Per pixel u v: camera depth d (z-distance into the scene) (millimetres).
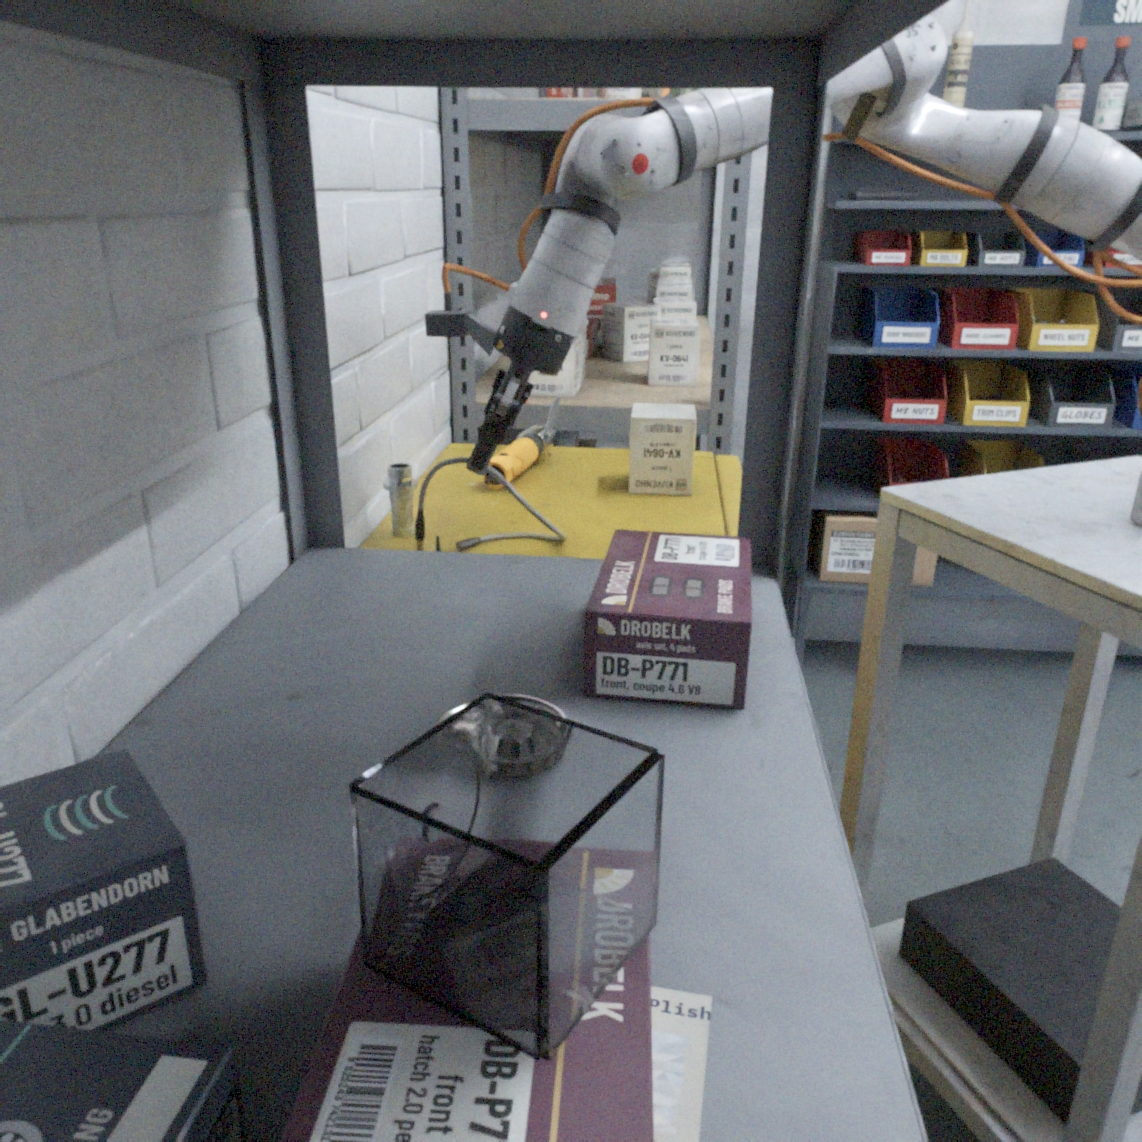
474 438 1604
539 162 2539
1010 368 2621
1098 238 1052
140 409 652
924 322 2569
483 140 1795
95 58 593
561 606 820
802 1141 365
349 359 1076
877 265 2466
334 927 465
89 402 594
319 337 878
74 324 576
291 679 695
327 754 605
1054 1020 1258
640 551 758
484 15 661
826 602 2995
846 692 2729
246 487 822
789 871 506
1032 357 2440
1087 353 2425
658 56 770
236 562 810
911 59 968
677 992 430
